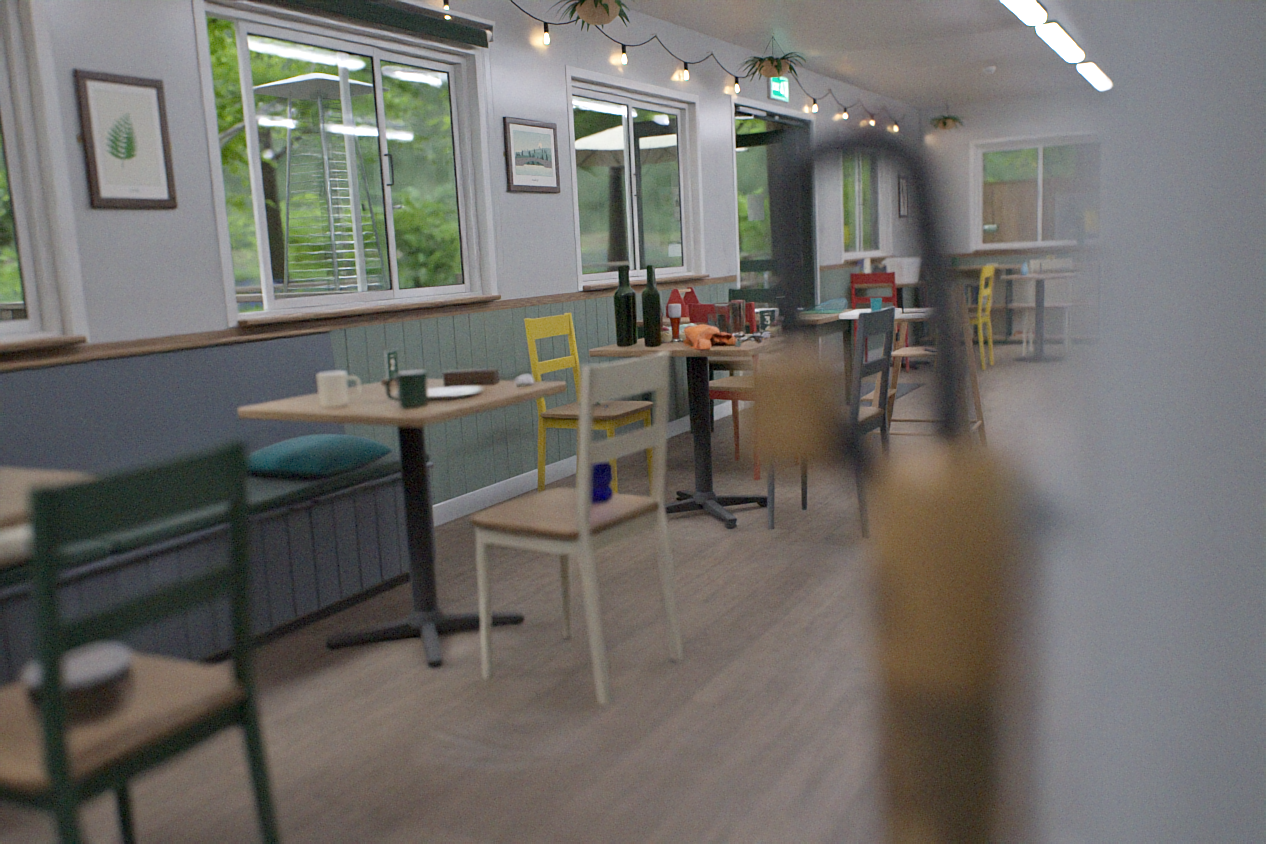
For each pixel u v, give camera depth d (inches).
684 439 260.90
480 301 197.26
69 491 59.29
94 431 128.78
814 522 177.57
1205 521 9.41
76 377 127.24
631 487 210.81
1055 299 9.74
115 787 64.33
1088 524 9.87
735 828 85.59
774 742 99.97
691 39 268.62
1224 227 8.99
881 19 267.94
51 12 125.24
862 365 163.20
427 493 130.44
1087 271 9.54
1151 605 9.72
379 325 174.03
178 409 138.94
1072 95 9.38
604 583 150.50
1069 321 9.67
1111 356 9.55
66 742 60.82
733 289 277.77
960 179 451.94
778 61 264.02
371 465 147.78
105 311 132.22
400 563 152.61
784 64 268.86
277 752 103.18
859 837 83.44
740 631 129.11
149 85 135.67
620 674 117.83
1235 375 9.12
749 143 353.92
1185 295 9.20
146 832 89.72
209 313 145.50
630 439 112.36
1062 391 9.79
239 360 147.73
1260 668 9.39
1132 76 9.14
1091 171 9.40
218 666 126.44
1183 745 9.78
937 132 453.37
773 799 89.75
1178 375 9.33
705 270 279.91
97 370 129.58
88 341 130.14
